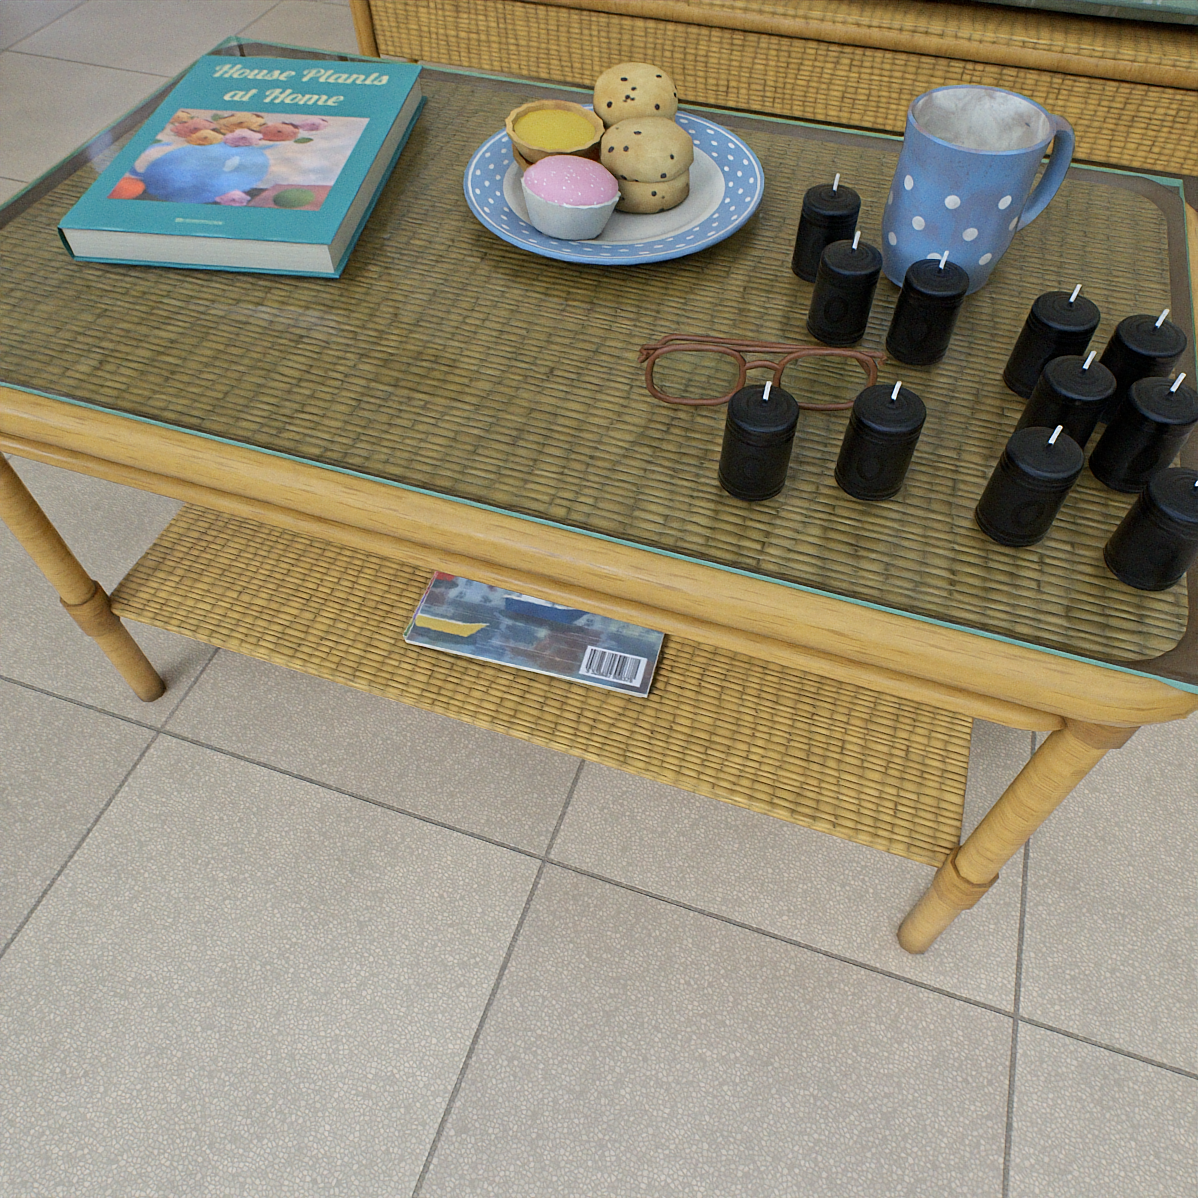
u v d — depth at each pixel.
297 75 0.726
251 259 0.604
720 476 0.484
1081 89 1.099
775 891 0.800
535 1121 0.695
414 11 1.290
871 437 0.449
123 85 1.739
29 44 1.852
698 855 0.820
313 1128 0.694
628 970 0.761
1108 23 1.094
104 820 0.845
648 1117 0.696
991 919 0.784
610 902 0.795
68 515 1.075
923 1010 0.741
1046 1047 0.723
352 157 0.648
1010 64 1.097
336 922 0.787
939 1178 0.671
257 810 0.850
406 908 0.794
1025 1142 0.684
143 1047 0.729
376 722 0.904
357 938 0.779
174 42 1.852
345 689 0.928
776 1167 0.676
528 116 0.652
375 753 0.884
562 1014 0.741
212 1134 0.692
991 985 0.752
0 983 0.759
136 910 0.795
